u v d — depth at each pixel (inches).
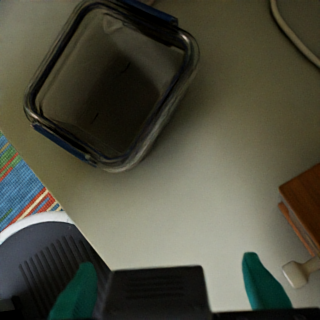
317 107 16.87
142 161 19.03
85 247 44.90
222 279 17.03
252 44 18.19
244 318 6.26
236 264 16.94
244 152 17.56
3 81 22.44
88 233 19.35
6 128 21.87
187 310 5.05
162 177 18.59
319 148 16.60
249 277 8.86
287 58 17.59
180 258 17.74
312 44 17.33
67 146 16.71
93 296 9.80
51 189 20.38
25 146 21.29
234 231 17.18
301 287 14.55
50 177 20.51
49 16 22.11
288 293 16.13
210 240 17.44
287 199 12.99
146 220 18.51
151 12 16.46
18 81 22.10
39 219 47.30
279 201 16.78
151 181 18.73
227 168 17.69
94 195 19.56
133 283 5.80
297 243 16.31
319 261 14.34
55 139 16.95
